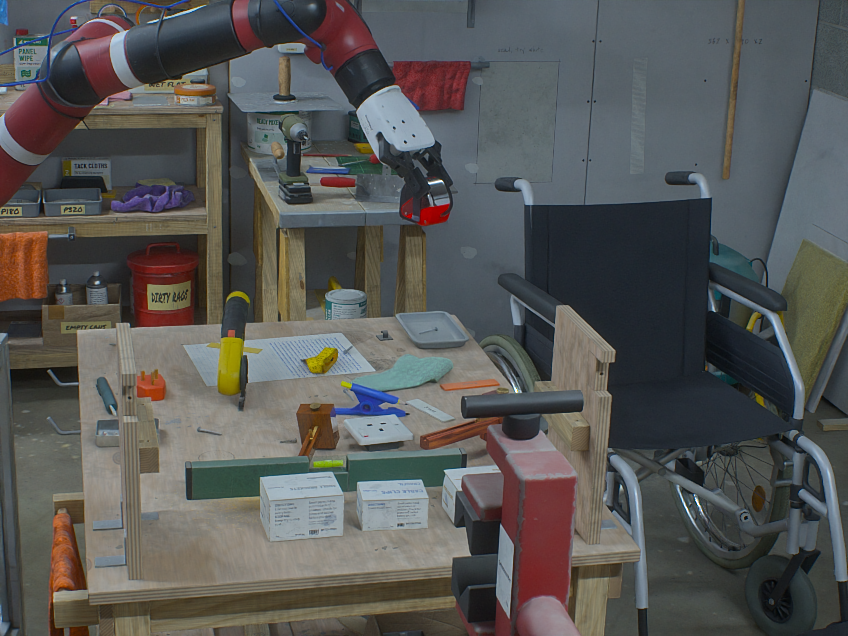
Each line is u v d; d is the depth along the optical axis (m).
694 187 5.111
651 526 3.834
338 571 1.880
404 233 4.114
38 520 3.741
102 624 1.854
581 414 1.975
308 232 4.845
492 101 4.846
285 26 2.175
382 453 2.114
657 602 3.454
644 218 3.446
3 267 4.267
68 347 4.468
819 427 4.514
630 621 3.367
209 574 1.860
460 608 1.156
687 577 3.576
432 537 1.980
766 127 5.101
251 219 4.788
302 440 2.236
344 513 2.039
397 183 4.013
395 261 4.947
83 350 2.619
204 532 1.969
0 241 4.237
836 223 4.758
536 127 4.909
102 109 4.251
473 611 1.118
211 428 2.306
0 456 2.867
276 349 2.657
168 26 2.225
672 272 3.482
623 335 3.488
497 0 4.742
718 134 5.068
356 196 4.013
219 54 2.215
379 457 2.100
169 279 4.509
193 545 1.933
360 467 2.097
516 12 4.769
